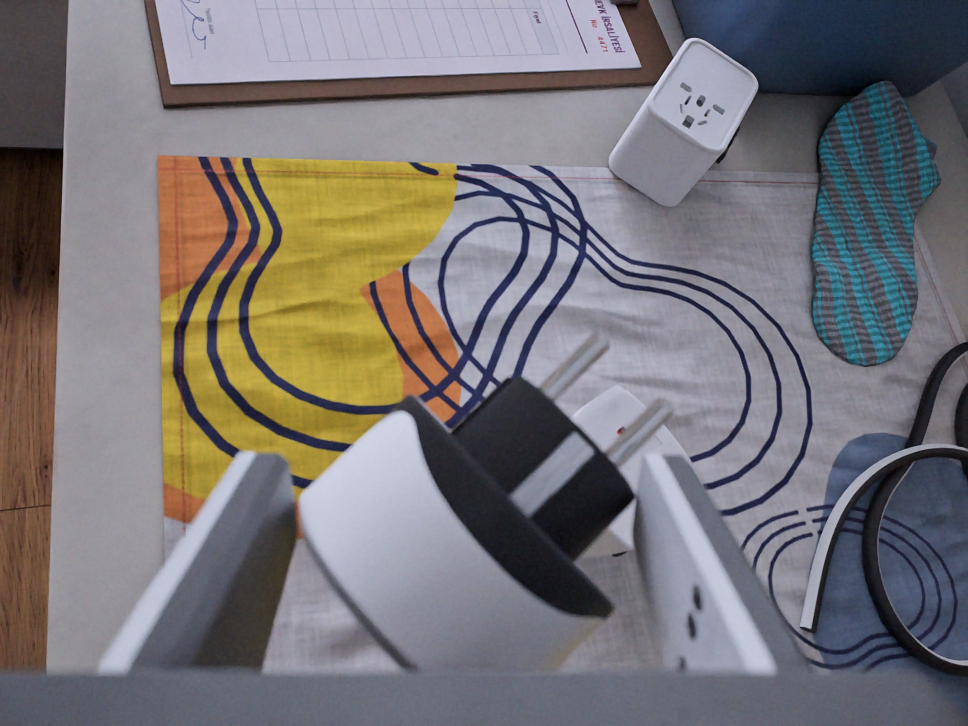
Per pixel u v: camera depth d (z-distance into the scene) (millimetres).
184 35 370
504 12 438
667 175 398
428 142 393
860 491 377
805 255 439
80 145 337
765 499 369
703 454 369
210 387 313
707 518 109
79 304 311
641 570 130
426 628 110
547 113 424
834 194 459
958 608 377
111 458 293
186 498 294
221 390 314
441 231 373
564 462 124
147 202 336
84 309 311
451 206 381
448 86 407
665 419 143
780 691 65
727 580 95
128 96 353
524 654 115
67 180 330
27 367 1135
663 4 488
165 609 88
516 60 427
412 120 395
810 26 412
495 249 379
